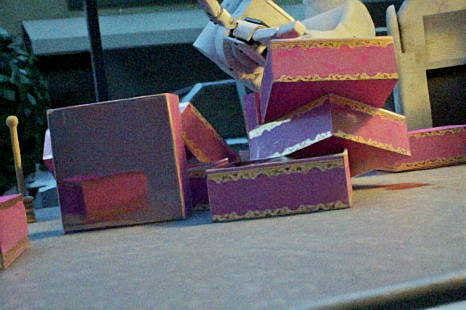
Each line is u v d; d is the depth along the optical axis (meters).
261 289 0.287
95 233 0.555
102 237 0.524
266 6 0.837
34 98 2.324
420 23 1.200
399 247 0.338
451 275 0.272
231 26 0.788
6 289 0.361
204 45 0.883
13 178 2.327
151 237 0.489
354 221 0.441
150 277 0.343
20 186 0.727
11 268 0.430
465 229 0.363
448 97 1.202
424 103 1.209
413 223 0.404
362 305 0.257
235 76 0.939
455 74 1.217
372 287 0.266
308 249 0.364
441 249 0.320
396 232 0.381
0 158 2.306
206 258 0.376
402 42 1.212
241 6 0.851
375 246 0.348
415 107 1.200
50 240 0.548
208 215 0.579
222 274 0.328
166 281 0.328
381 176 0.734
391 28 1.212
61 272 0.391
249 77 0.910
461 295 0.269
